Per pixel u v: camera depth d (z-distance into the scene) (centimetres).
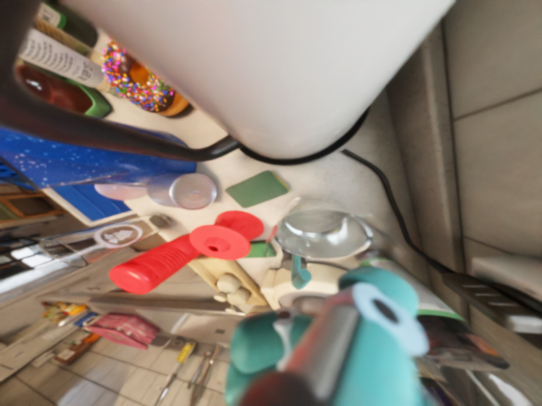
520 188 9.7
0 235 261.3
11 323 109.2
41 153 10.4
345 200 21.4
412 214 20.4
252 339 5.6
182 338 82.0
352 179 19.7
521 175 9.3
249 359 5.1
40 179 9.4
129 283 20.5
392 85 13.6
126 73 15.7
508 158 9.5
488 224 12.7
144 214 33.1
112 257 174.7
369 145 17.4
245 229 23.4
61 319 92.8
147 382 68.7
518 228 10.8
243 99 5.0
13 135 9.2
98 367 82.8
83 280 127.8
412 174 16.8
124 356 85.2
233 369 5.6
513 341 16.3
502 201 10.9
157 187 17.1
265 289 26.5
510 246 11.9
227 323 80.5
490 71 8.4
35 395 76.9
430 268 23.2
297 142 10.4
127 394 66.2
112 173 14.0
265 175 18.9
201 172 24.2
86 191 76.0
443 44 9.7
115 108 21.7
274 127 7.4
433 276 23.5
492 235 12.8
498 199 11.1
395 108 14.6
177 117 20.5
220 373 64.5
